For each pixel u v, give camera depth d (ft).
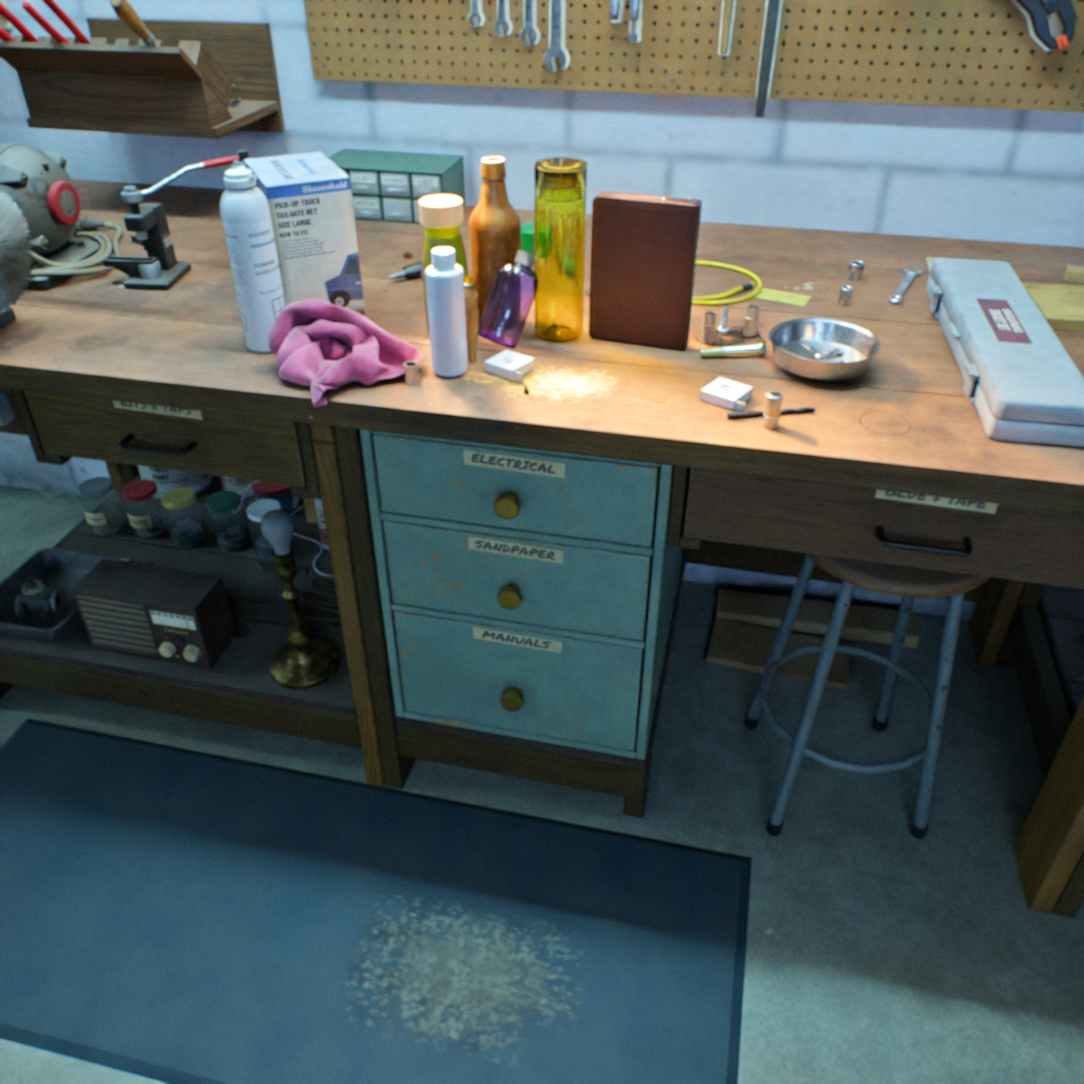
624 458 3.914
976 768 6.214
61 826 5.822
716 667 7.005
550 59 5.722
